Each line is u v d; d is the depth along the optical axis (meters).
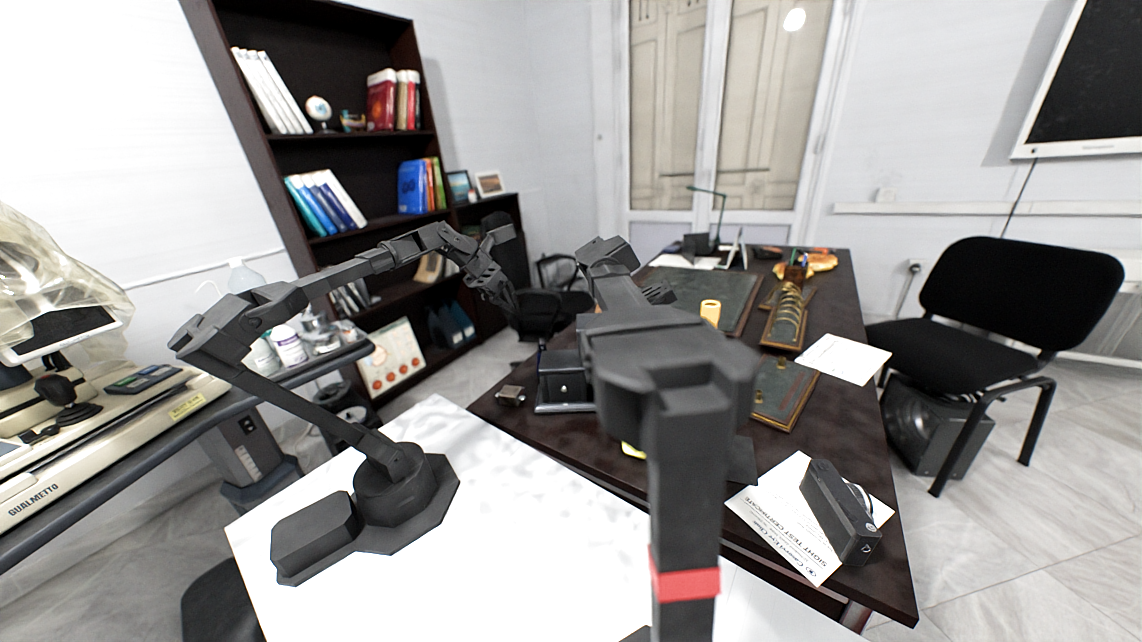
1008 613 1.001
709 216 2.735
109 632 1.190
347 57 1.896
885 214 2.176
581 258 0.478
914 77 1.893
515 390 0.891
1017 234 1.910
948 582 1.080
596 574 0.512
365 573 0.546
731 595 0.472
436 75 2.371
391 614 0.492
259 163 1.577
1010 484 1.336
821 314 1.143
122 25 1.307
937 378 1.257
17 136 1.174
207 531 1.505
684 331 0.254
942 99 1.870
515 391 0.888
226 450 1.015
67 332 0.635
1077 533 1.165
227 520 1.544
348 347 1.111
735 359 0.198
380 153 2.125
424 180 2.118
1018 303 1.338
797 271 1.238
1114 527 1.170
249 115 1.441
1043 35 1.627
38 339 0.604
